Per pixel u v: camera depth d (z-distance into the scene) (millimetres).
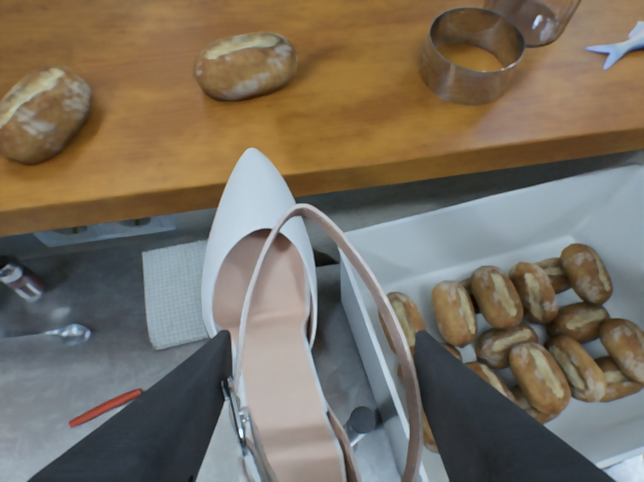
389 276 795
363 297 809
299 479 190
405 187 700
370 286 147
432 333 784
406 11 570
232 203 288
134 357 608
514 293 727
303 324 280
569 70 533
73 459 75
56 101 425
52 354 605
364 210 737
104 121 468
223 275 301
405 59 531
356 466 157
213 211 658
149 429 84
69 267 662
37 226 447
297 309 301
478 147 476
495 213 716
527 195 698
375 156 464
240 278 302
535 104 506
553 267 801
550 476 71
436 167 488
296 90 501
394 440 646
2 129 407
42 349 608
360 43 540
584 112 504
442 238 733
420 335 136
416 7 575
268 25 547
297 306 303
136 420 87
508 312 719
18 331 613
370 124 483
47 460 548
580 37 561
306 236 294
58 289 647
